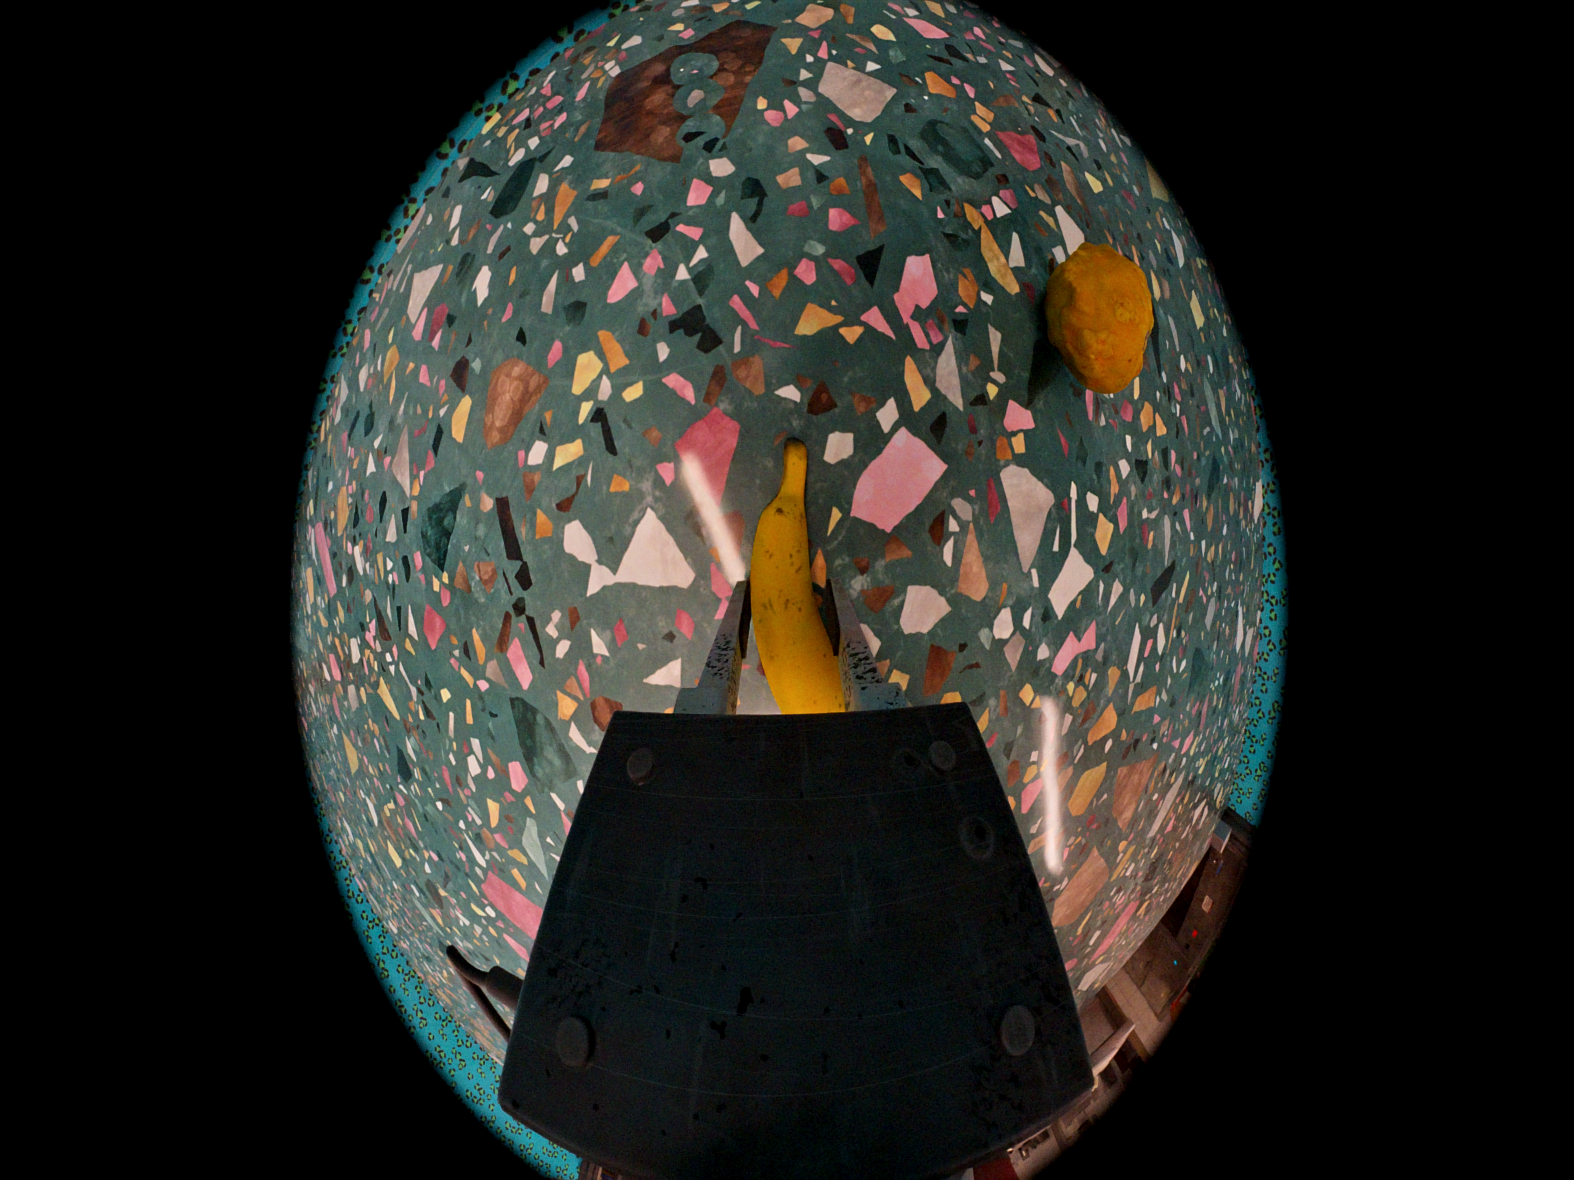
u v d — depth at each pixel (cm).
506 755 17.0
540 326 12.9
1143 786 20.6
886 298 13.6
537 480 14.4
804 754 6.3
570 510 14.8
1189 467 15.3
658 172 11.7
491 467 14.0
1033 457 15.1
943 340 14.0
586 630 15.8
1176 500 15.8
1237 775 24.8
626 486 14.7
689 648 16.2
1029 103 10.2
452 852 18.8
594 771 5.8
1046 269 13.1
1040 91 9.7
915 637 16.5
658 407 14.2
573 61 8.6
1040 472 15.3
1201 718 20.3
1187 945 79.0
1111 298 8.0
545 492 14.5
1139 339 7.9
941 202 12.5
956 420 14.8
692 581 15.7
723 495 15.0
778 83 10.7
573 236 12.1
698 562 15.5
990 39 8.8
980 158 11.7
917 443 14.9
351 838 19.9
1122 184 10.8
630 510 15.0
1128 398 14.4
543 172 10.8
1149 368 14.0
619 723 6.8
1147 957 119.9
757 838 5.1
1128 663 17.8
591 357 13.5
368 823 18.9
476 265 11.5
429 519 14.1
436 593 15.0
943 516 15.6
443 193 9.4
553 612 15.6
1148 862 23.7
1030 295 13.5
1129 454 15.1
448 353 12.4
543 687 16.3
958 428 14.8
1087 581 16.5
